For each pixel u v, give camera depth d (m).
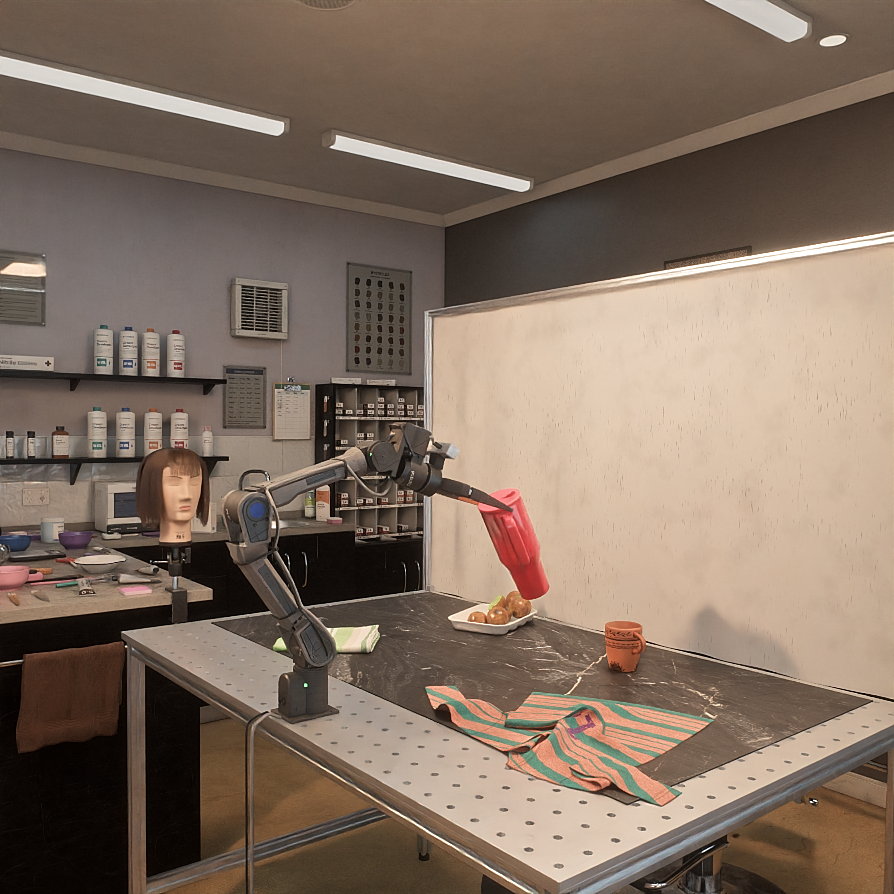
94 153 4.004
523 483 2.445
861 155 3.206
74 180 3.991
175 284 4.289
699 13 2.661
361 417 4.723
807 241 3.384
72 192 3.987
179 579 2.759
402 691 1.684
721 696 1.660
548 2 2.603
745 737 1.436
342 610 2.437
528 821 1.131
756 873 2.664
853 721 1.523
